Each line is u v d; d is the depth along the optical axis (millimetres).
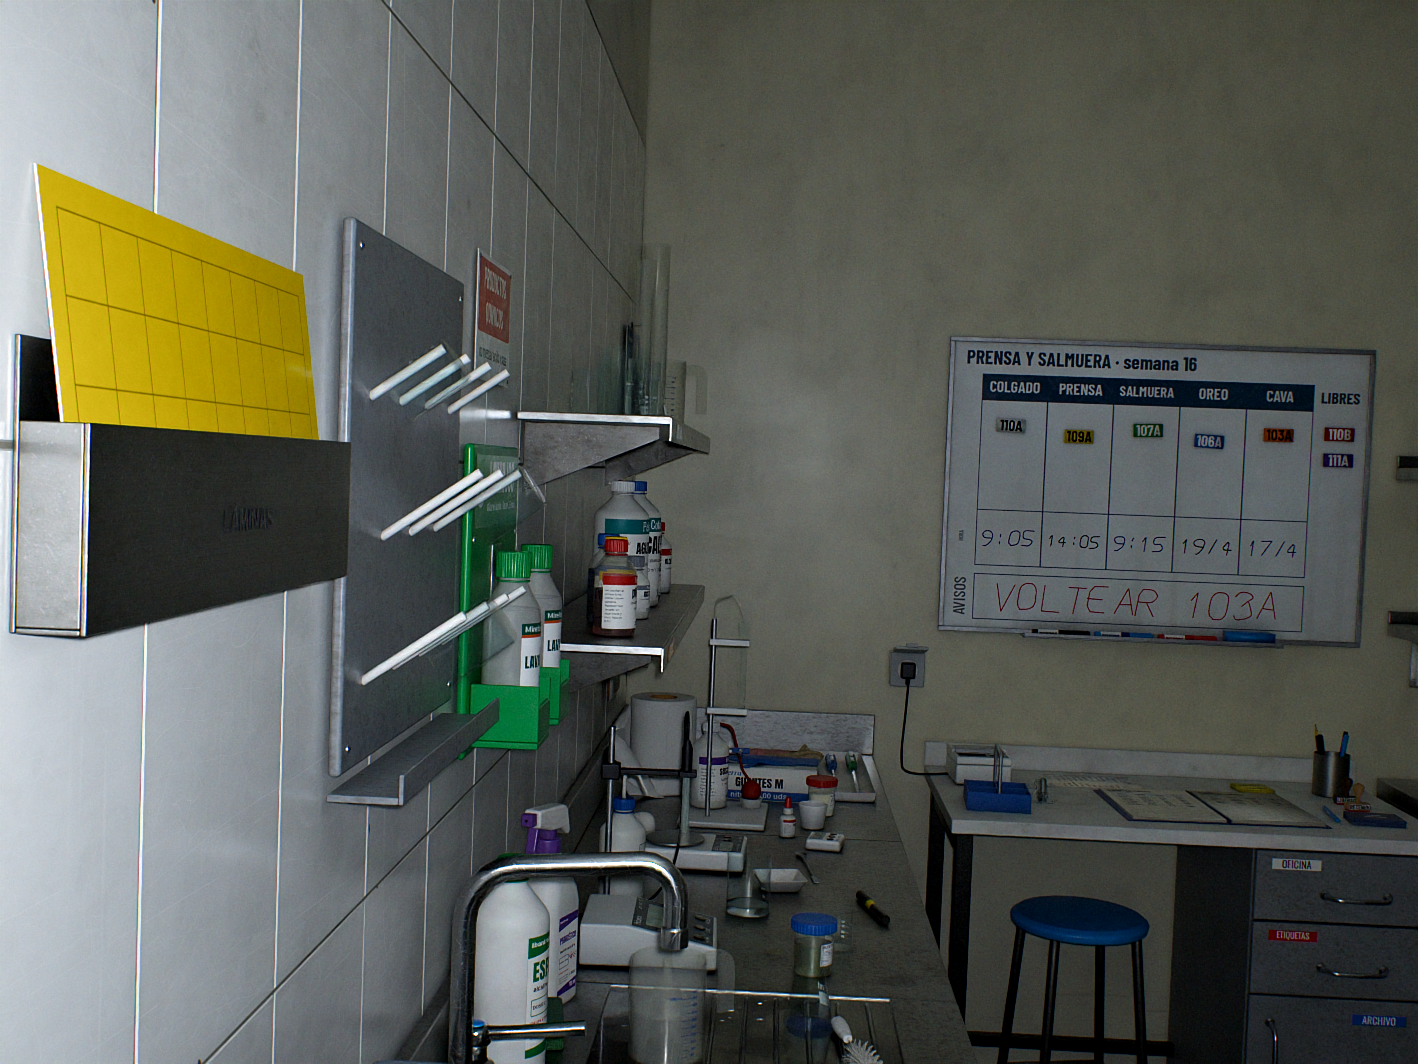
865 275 3717
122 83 804
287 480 985
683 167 3728
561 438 2089
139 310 814
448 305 1542
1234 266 3676
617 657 2097
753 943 2210
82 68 758
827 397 3733
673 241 3736
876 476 3735
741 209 3725
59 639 757
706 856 2583
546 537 2360
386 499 1327
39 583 704
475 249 1735
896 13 3690
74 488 701
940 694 3749
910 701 3753
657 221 3736
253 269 1004
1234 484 3679
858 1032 1882
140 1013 875
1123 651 3724
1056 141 3684
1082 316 3697
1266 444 3672
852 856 2738
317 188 1144
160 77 851
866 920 2346
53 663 752
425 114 1474
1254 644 3632
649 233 3738
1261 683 3712
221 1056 1011
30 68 706
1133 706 3728
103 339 767
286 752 1123
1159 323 3690
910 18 3689
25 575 704
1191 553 3690
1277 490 3675
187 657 925
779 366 3736
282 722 1112
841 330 3725
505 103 1881
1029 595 3712
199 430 885
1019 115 3686
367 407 1254
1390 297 3662
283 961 1136
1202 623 3696
